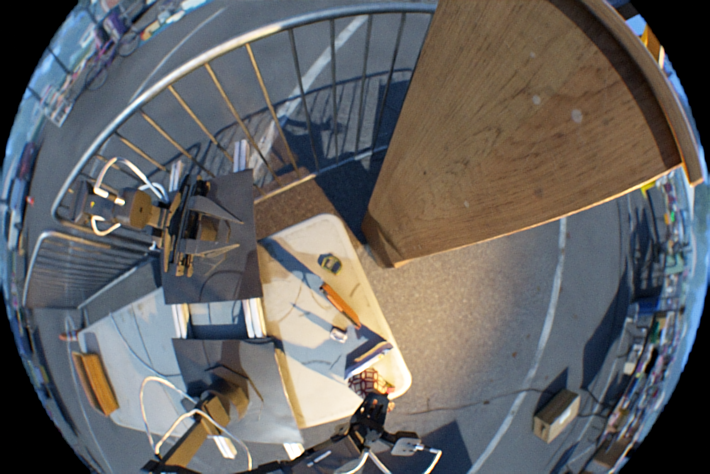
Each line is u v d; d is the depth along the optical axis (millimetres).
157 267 1261
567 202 141
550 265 1413
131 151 1446
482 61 161
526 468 908
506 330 1298
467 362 1246
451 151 294
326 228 635
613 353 1212
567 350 1256
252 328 531
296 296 593
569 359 1234
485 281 1365
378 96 1621
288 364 551
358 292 604
